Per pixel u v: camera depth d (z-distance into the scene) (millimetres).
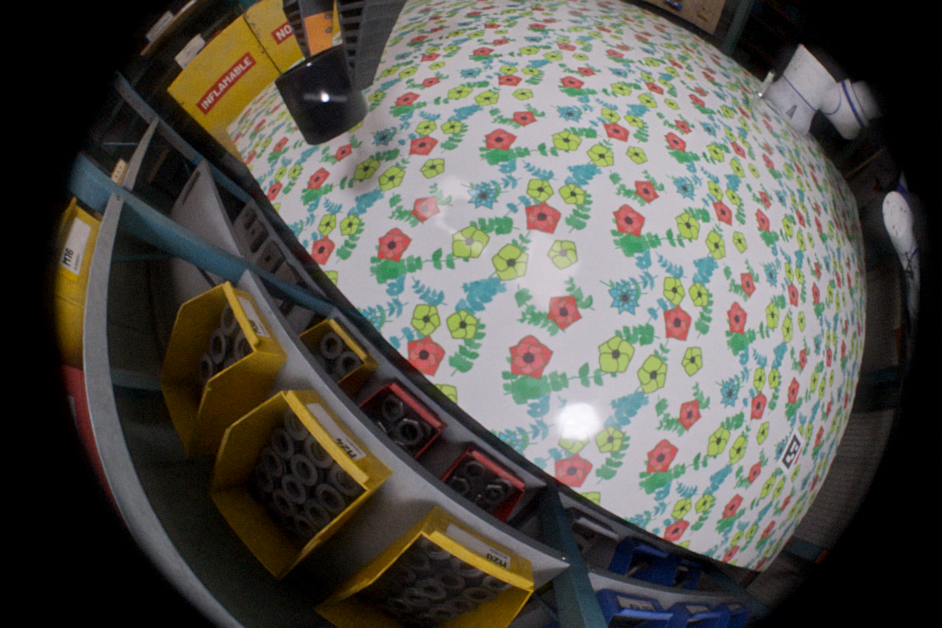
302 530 222
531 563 239
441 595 193
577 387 280
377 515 271
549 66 412
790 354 247
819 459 166
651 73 402
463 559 195
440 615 181
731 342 270
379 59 111
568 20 479
